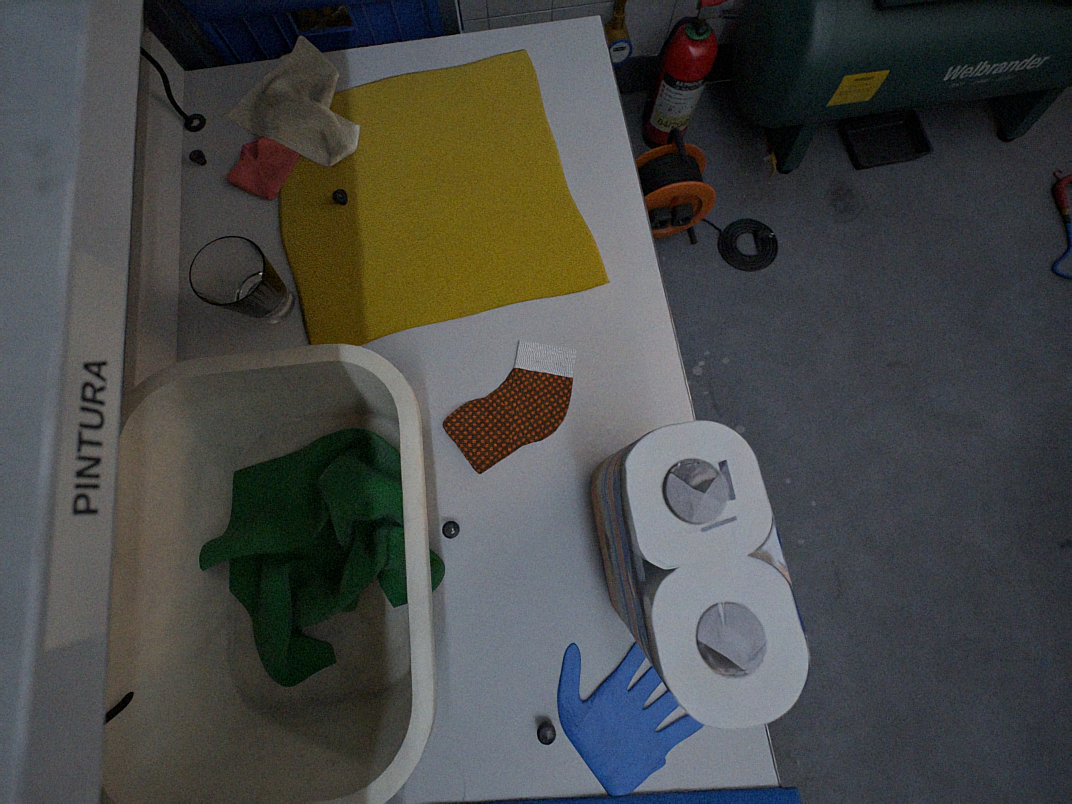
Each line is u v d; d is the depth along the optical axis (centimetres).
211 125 66.7
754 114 144.9
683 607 30.5
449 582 52.3
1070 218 160.1
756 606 30.4
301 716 47.3
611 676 49.6
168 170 62.3
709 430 33.1
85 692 11.9
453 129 65.6
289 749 42.3
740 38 139.3
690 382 149.3
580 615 51.3
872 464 142.5
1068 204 158.4
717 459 32.6
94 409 13.2
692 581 30.8
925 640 131.3
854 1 115.4
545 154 64.3
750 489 32.1
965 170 165.0
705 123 171.3
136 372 52.3
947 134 168.5
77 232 13.6
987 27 120.5
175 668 44.5
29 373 12.3
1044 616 132.2
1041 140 167.3
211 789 38.3
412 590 39.0
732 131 170.3
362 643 50.6
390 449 52.3
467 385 57.4
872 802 122.8
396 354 58.5
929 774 124.0
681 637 30.1
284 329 59.5
